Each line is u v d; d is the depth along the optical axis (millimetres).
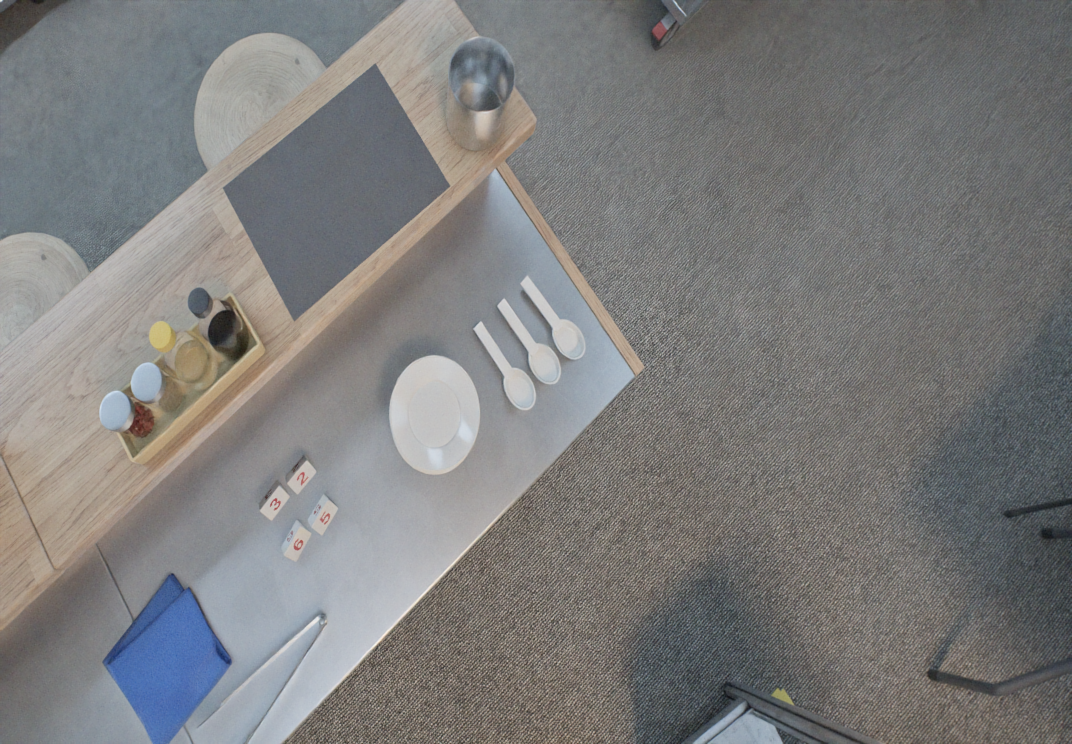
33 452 865
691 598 1827
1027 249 2021
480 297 1060
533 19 2192
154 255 918
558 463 1903
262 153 947
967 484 1883
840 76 2142
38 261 1247
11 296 1235
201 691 925
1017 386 1938
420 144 948
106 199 2075
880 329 1975
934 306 1988
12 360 890
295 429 1020
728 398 1937
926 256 2019
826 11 2190
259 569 979
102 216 2063
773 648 1800
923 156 2085
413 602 968
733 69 2150
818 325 1978
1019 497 1875
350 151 947
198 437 872
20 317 1228
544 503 1881
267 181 938
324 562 980
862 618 1814
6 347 893
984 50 2158
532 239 1079
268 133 954
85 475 859
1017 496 1876
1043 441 1906
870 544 1852
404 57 977
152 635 952
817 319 1982
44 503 852
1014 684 1553
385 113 958
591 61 2159
